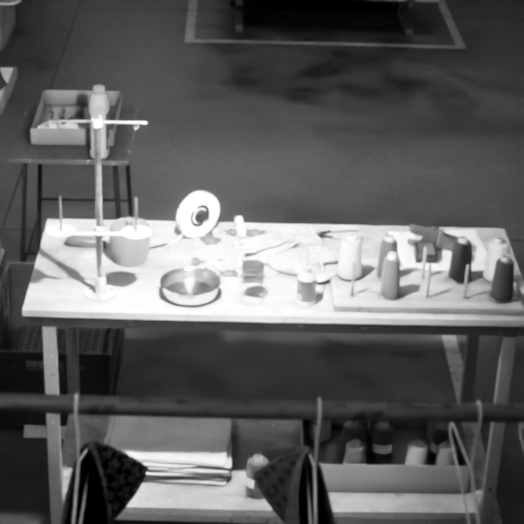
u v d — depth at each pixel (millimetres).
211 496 3842
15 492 4226
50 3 8646
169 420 4048
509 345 3549
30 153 4916
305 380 4800
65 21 8322
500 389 3602
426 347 4993
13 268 4950
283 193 6159
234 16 8417
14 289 4985
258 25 8264
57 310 3549
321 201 6087
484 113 7032
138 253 3738
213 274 3639
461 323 3515
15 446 4443
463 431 4118
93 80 7419
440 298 3570
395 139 6716
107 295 3607
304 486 2178
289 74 7514
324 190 6189
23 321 5035
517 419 1915
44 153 4916
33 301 3590
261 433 4116
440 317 3520
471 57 7796
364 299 3565
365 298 3570
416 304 3542
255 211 5995
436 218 5940
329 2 8690
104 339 4876
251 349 4984
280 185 6234
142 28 8203
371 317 3521
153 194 6145
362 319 3522
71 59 7716
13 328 5049
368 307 3536
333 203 6069
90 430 4128
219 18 8380
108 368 4415
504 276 3515
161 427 4018
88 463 2192
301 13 8481
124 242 3720
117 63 7658
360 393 4726
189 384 4777
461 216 5959
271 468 2281
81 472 2169
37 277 3705
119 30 8170
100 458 2240
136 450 3910
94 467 2175
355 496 3839
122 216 5947
